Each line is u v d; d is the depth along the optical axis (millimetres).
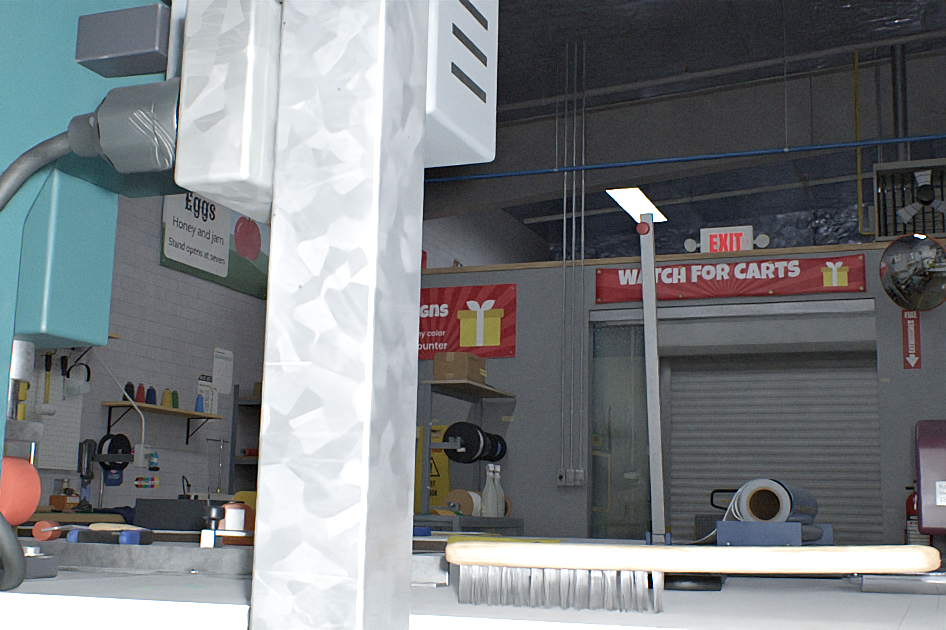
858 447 12503
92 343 1113
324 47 610
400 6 618
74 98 961
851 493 12440
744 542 2900
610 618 616
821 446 12645
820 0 8018
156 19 938
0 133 883
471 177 8257
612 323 7918
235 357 7814
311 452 575
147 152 657
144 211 6980
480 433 7353
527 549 676
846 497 12454
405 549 598
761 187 11720
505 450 7769
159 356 7059
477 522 5752
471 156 949
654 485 2966
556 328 8028
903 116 8649
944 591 913
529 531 7865
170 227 7188
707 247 7788
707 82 9381
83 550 996
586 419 7850
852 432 12558
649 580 899
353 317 578
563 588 677
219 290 7672
